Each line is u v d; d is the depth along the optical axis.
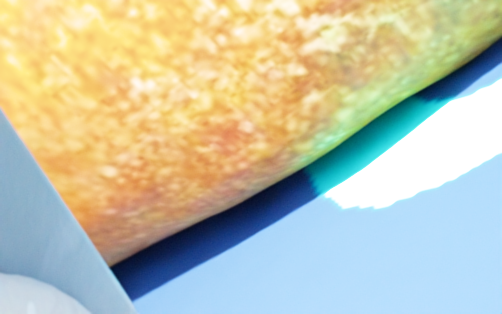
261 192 0.171
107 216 0.156
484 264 0.122
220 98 0.142
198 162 0.149
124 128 0.144
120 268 0.189
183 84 0.140
